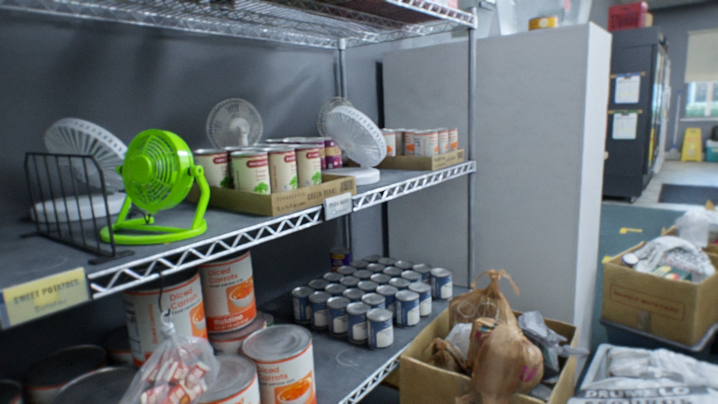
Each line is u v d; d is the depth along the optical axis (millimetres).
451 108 1896
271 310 1562
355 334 1306
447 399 1113
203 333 969
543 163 1705
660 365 1139
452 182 1959
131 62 1206
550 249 1750
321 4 1171
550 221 1730
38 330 1083
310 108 1773
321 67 1804
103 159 1025
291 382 948
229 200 944
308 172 1044
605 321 1979
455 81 1862
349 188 1021
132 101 1216
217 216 883
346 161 1630
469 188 1589
